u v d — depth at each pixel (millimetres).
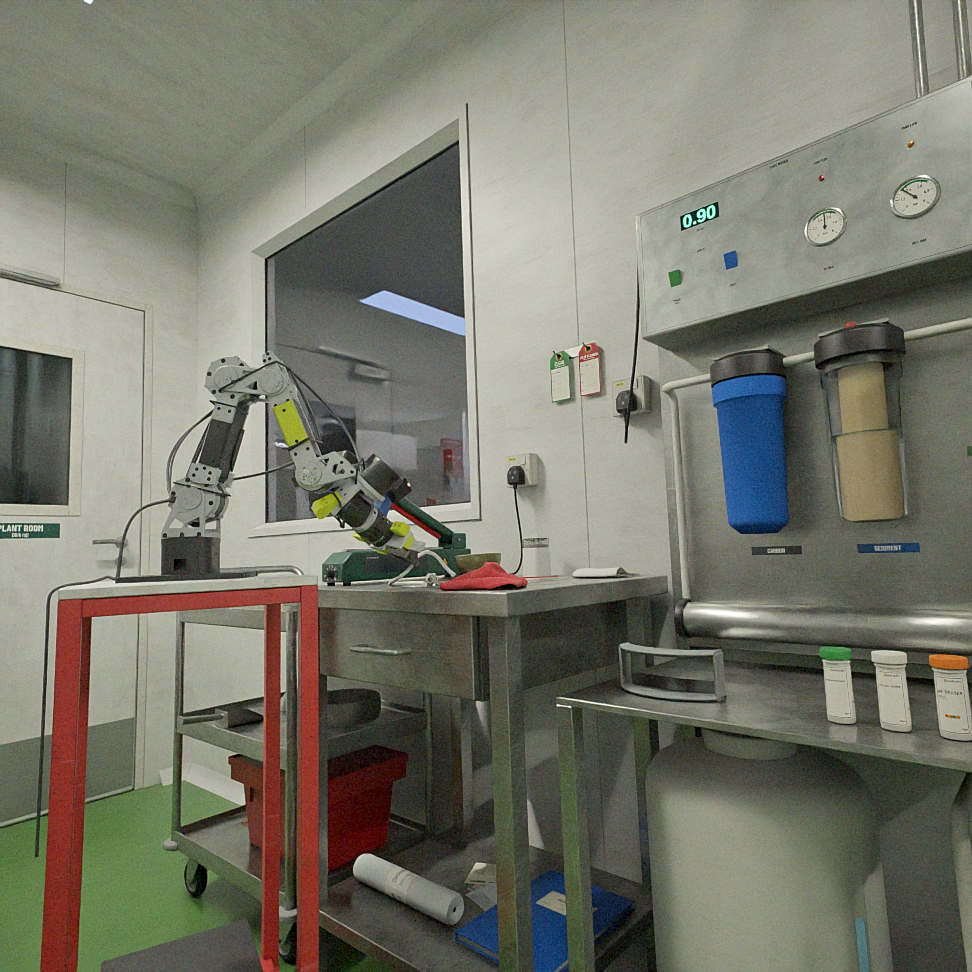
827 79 1318
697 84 1501
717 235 1219
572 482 1669
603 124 1665
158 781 2850
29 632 2554
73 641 959
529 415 1774
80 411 2749
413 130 2160
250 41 2250
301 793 1088
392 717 1869
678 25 1542
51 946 914
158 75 2396
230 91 2482
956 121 987
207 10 2124
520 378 1802
